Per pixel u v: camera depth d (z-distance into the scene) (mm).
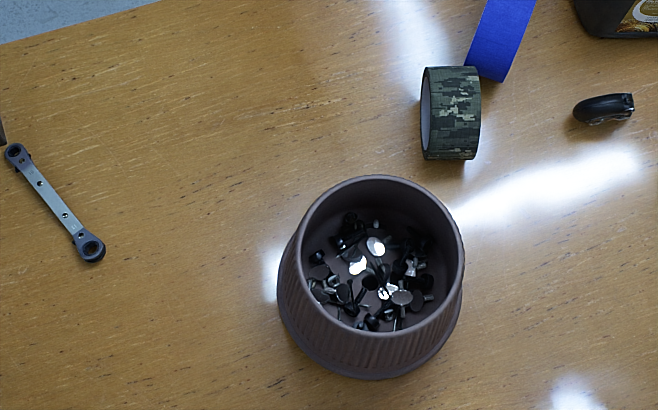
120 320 1045
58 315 1046
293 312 975
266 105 1115
